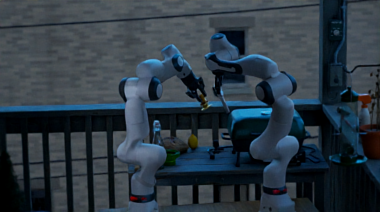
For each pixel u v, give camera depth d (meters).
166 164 5.870
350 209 5.589
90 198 6.352
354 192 5.464
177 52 5.687
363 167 5.047
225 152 6.121
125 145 5.325
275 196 5.430
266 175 5.446
